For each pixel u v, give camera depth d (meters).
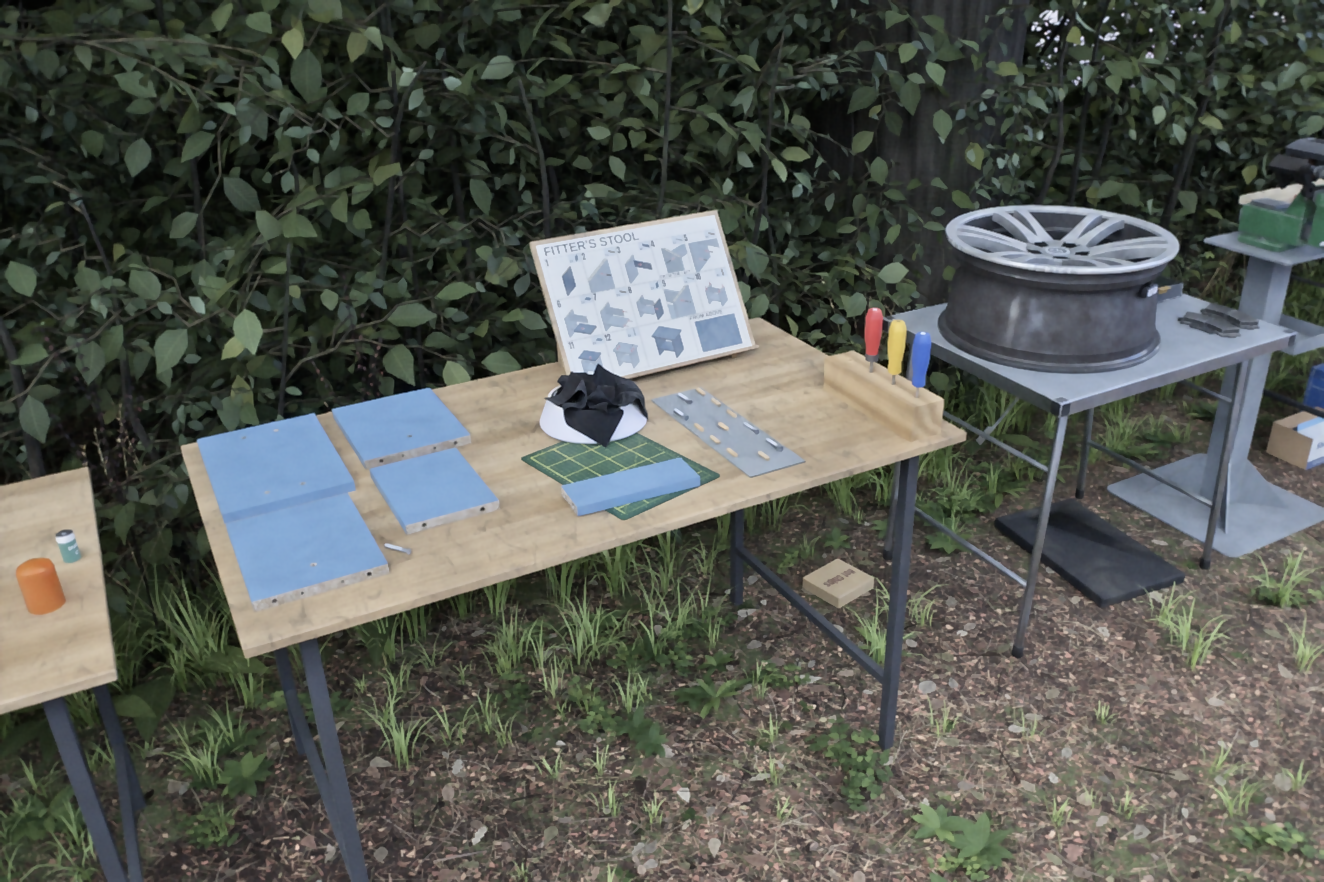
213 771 2.356
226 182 2.430
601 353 2.261
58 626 1.570
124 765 2.136
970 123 3.398
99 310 2.256
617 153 3.425
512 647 2.635
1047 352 2.429
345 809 1.751
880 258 3.594
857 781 2.264
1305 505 3.228
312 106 2.665
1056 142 3.866
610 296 2.287
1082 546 3.024
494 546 1.735
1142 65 3.522
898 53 3.270
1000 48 3.365
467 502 1.826
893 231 3.211
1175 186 3.956
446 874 2.106
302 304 2.657
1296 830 2.128
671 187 3.100
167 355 2.333
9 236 3.267
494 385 2.297
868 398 2.105
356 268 2.794
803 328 3.887
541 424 2.095
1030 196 3.809
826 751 2.367
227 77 2.235
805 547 3.021
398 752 2.324
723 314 2.385
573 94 2.782
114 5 2.675
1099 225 2.637
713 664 2.650
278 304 2.868
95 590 1.651
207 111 6.625
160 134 3.420
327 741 1.684
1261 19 4.617
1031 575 2.550
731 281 2.404
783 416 2.129
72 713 2.490
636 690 2.561
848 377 2.147
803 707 2.509
